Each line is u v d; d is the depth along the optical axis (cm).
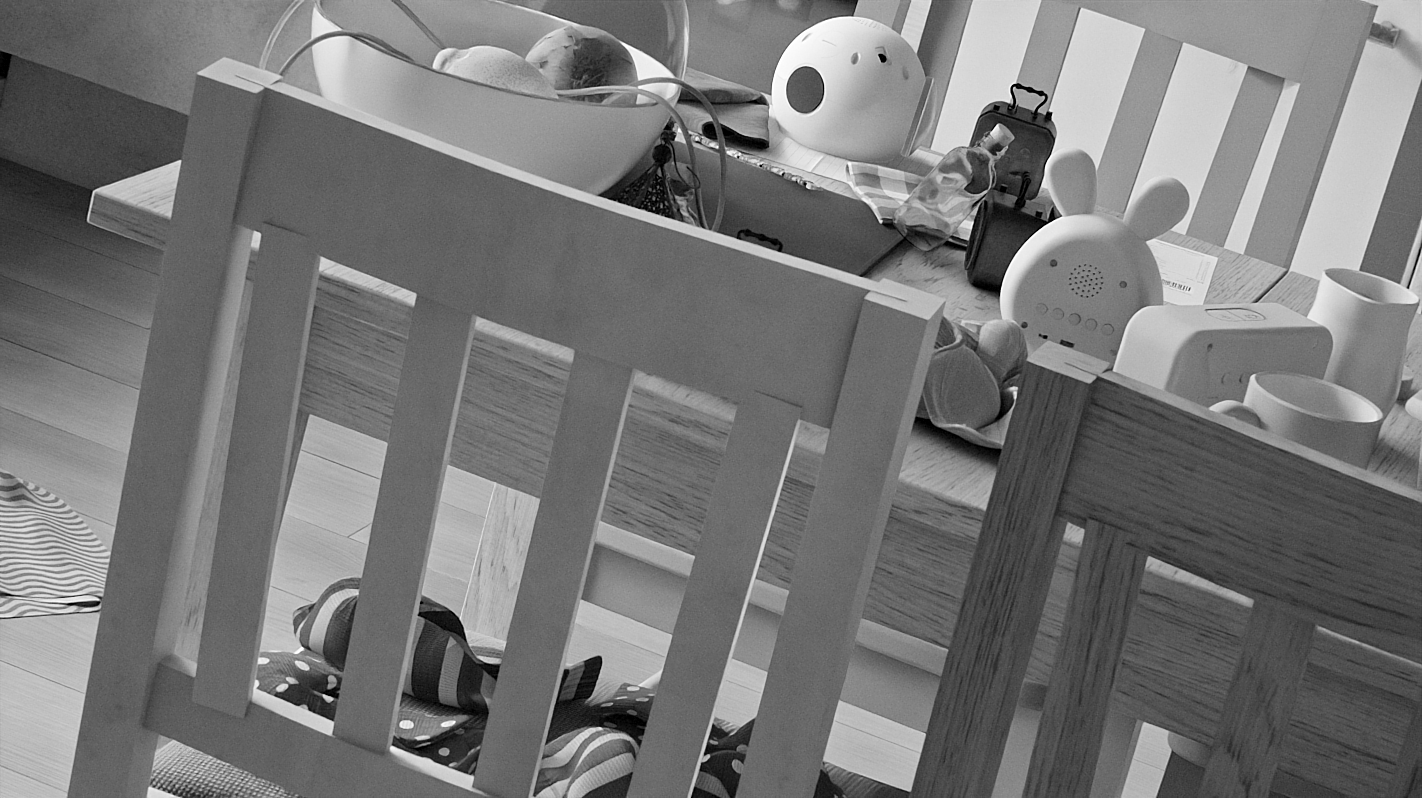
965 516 226.7
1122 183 326.5
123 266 476.0
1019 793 291.2
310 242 207.4
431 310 206.5
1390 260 319.0
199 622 251.1
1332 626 191.8
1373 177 441.1
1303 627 193.6
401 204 204.9
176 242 210.1
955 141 456.0
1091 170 253.0
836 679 207.3
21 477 402.7
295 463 252.1
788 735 208.0
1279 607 192.8
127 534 217.1
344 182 206.0
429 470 209.8
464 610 315.5
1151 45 324.7
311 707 230.9
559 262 202.5
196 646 251.6
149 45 488.0
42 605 373.0
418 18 247.1
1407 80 437.6
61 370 435.9
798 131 296.1
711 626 207.4
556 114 235.4
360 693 215.9
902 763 390.7
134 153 499.2
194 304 211.0
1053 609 234.1
